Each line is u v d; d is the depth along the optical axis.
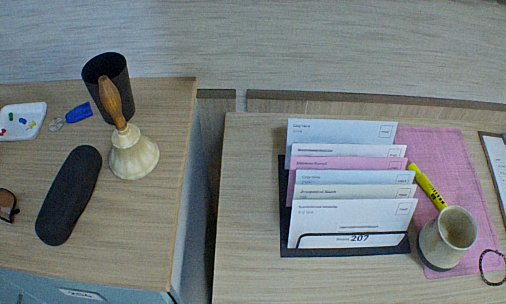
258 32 0.578
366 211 0.506
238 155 0.663
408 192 0.517
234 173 0.639
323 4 0.534
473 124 0.722
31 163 0.531
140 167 0.517
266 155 0.664
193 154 0.671
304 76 0.651
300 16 0.552
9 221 0.444
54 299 0.574
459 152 0.671
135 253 0.452
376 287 0.517
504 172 0.640
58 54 0.603
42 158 0.538
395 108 0.707
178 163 0.538
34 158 0.537
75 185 0.463
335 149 0.557
